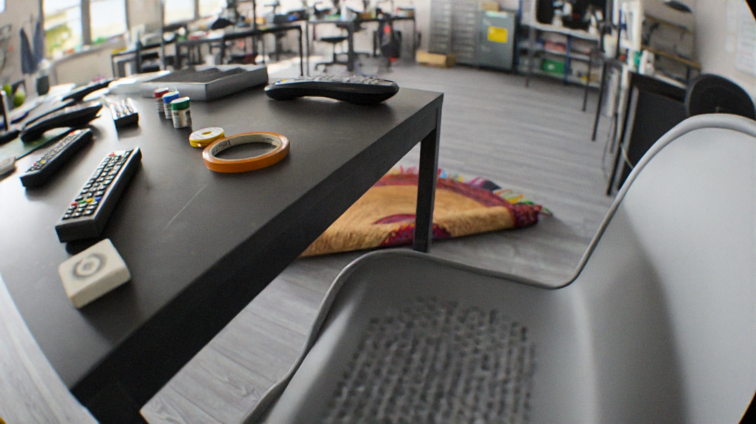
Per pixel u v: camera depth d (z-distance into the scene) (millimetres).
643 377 287
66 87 1245
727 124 252
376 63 5612
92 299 193
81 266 205
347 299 582
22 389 715
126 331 177
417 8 5819
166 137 467
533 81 4942
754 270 182
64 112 538
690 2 3550
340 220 1681
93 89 857
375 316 552
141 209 297
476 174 2120
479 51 5219
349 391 440
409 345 510
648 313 334
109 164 339
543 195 1910
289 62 5919
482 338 518
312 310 1213
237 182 341
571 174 2158
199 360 997
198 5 6192
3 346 833
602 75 2484
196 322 232
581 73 5118
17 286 191
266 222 282
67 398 759
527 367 464
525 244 1526
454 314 557
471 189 1947
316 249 1421
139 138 472
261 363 1011
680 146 348
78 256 214
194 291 223
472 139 2630
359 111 538
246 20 6023
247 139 431
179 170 368
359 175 420
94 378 150
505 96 3912
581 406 365
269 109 559
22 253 227
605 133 2985
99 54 4553
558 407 389
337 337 518
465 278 605
